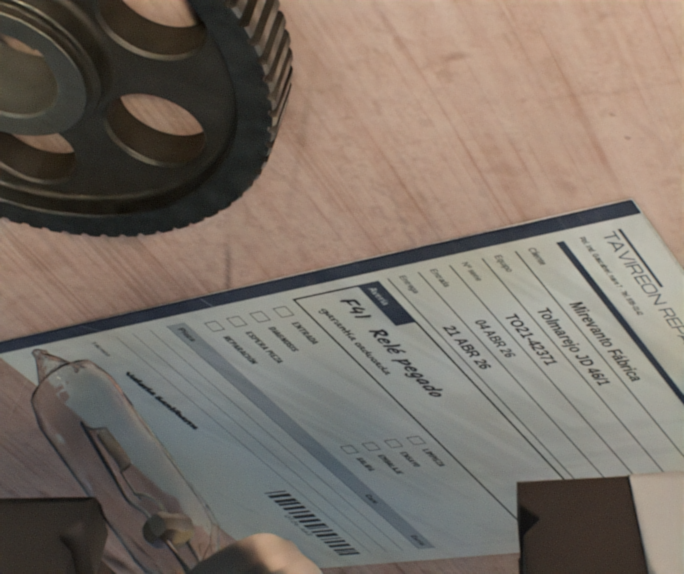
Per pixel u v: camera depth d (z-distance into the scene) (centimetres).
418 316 36.8
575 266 33.6
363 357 39.0
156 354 41.4
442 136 31.1
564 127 30.0
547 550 11.7
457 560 48.3
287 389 41.3
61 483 50.4
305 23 29.2
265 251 36.1
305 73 30.5
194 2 27.3
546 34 28.0
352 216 34.1
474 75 29.4
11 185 34.4
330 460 44.3
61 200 34.3
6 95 31.2
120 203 33.8
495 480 43.0
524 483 12.5
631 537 11.7
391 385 39.9
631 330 35.2
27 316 41.4
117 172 33.1
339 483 45.4
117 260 38.0
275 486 46.6
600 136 30.0
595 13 27.3
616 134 29.9
